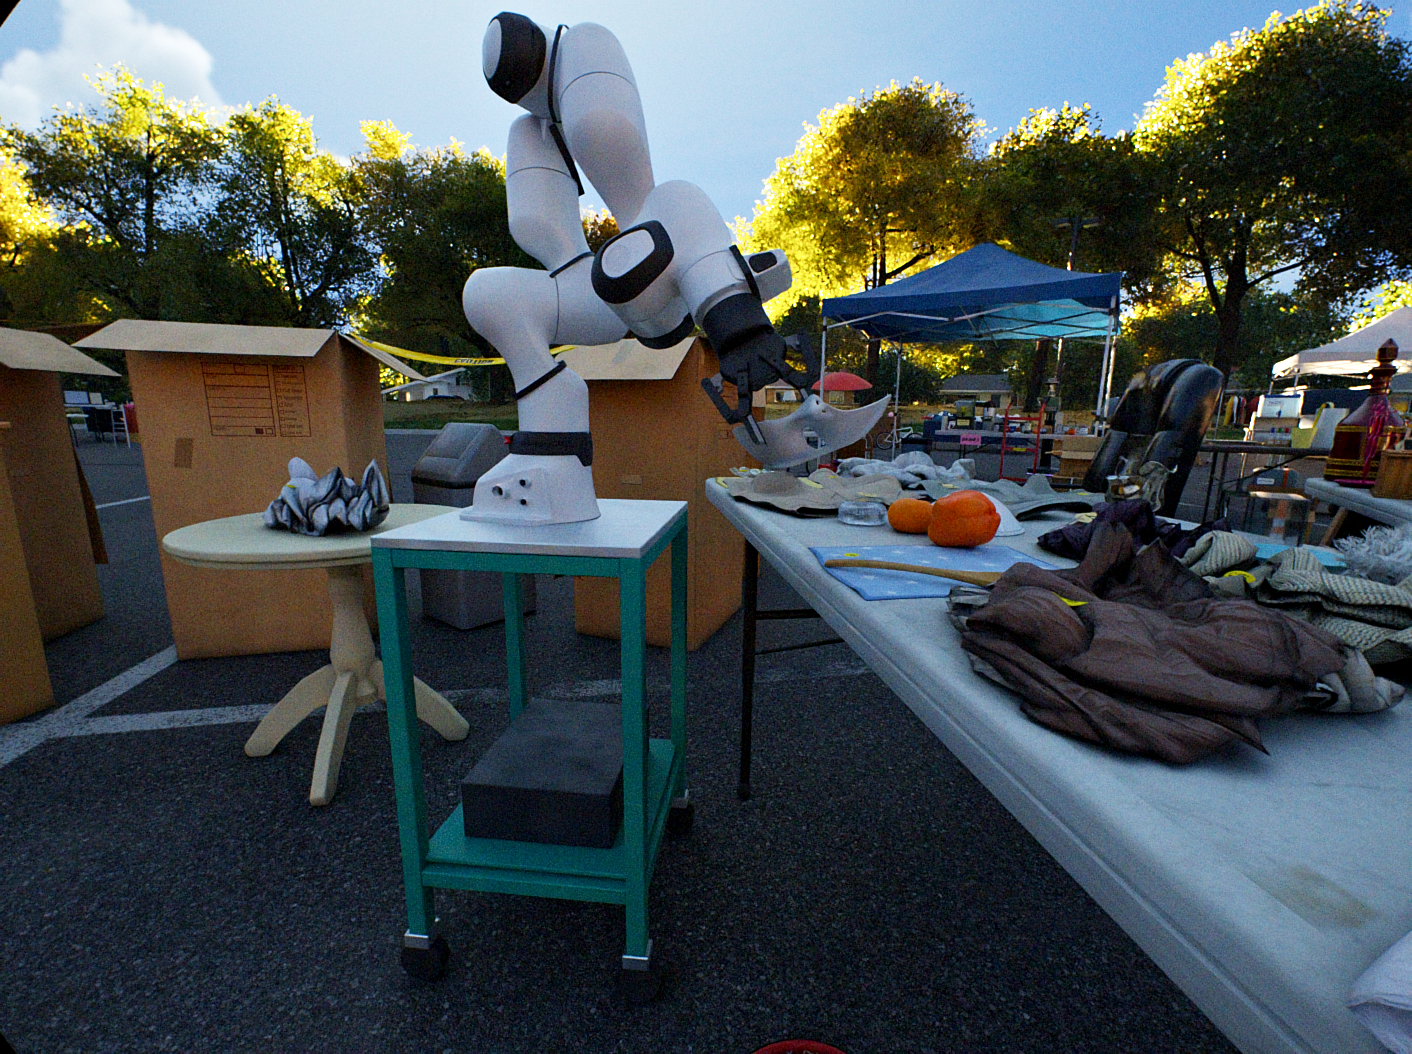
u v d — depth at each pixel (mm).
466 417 27091
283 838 1267
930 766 1577
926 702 418
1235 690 314
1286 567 514
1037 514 1075
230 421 2042
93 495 5919
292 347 1905
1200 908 219
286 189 27149
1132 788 276
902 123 28143
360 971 972
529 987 949
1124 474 1846
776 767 1565
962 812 1393
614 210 841
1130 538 459
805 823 1348
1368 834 248
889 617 508
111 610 2645
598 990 946
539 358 898
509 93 834
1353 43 23425
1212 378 1539
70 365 2202
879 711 1872
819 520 970
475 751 1607
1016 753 321
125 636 2352
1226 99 25409
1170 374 1659
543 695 1936
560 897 902
